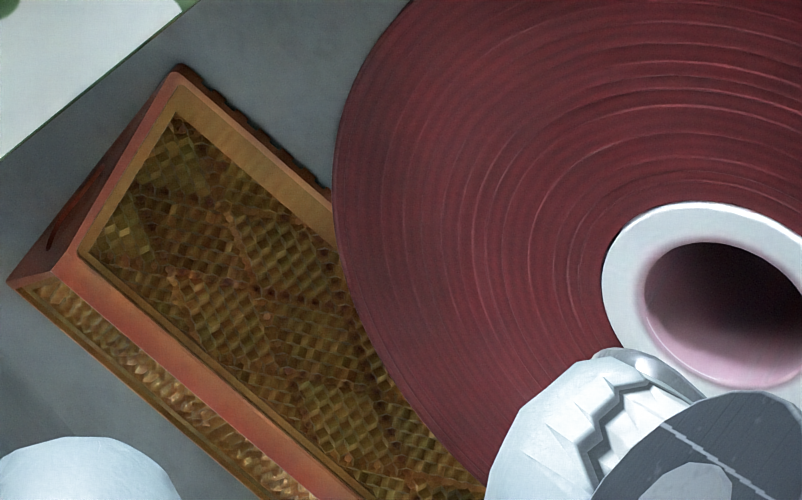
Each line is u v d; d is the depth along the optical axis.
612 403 0.130
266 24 0.390
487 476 0.373
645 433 0.127
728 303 0.349
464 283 0.349
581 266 0.336
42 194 0.443
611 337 0.342
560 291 0.341
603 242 0.332
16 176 0.443
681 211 0.321
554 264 0.338
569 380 0.134
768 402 0.116
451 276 0.350
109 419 0.476
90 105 0.422
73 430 0.484
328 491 0.425
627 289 0.334
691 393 0.135
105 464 0.135
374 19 0.379
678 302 0.343
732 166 0.313
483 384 0.361
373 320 0.363
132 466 0.135
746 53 0.301
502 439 0.366
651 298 0.337
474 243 0.343
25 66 0.318
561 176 0.327
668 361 0.339
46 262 0.429
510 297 0.347
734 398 0.118
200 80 0.404
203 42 0.399
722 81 0.305
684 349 0.340
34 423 0.481
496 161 0.331
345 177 0.347
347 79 0.390
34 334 0.470
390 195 0.345
